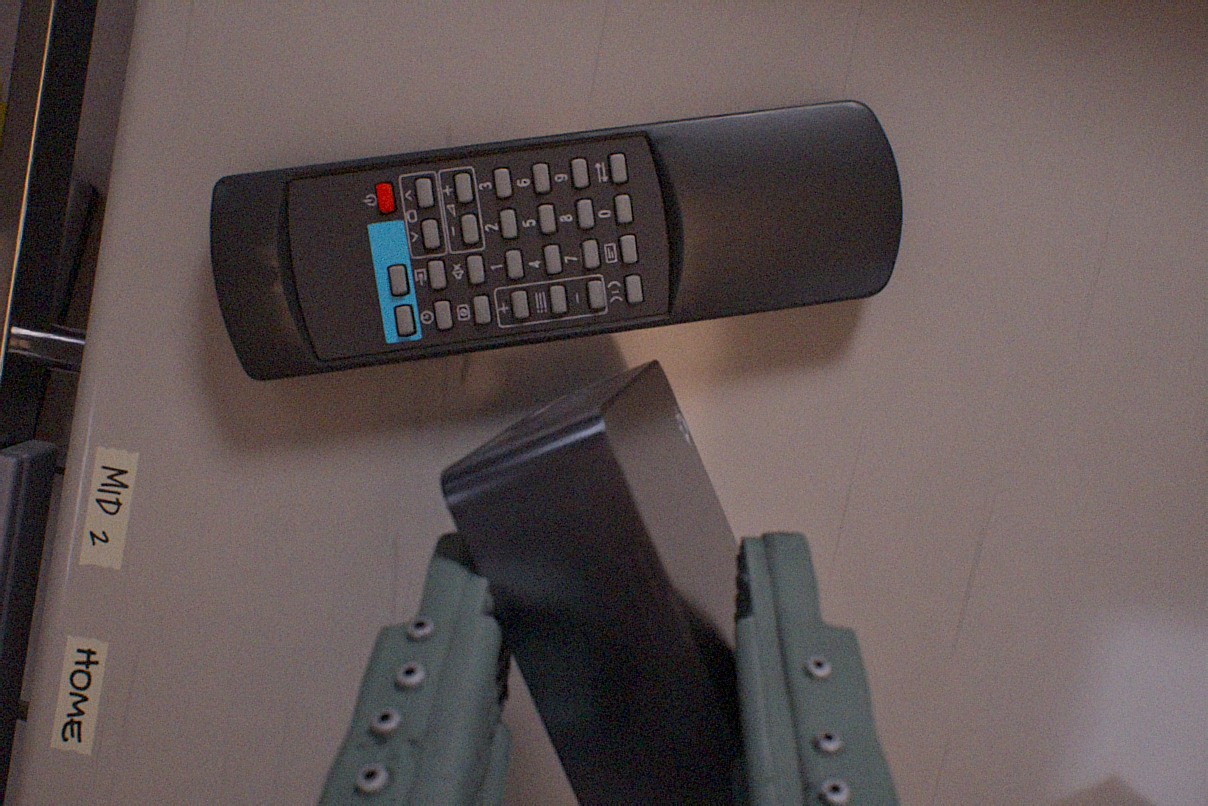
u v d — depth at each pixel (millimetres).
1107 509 290
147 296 262
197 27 256
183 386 265
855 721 122
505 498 148
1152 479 290
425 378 270
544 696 151
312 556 273
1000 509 287
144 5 256
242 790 278
